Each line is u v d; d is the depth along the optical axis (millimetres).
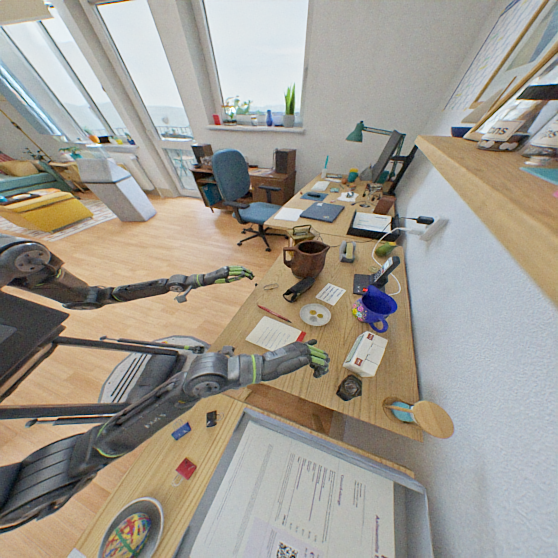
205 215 2611
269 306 603
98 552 263
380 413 392
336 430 793
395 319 570
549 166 217
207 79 1778
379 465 324
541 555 193
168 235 2187
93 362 1086
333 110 1577
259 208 1816
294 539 283
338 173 1996
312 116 1654
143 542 263
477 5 1025
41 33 1872
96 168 1890
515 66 572
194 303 1424
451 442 325
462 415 325
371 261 790
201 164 2134
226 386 282
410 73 1290
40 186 2776
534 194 141
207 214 2637
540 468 216
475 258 438
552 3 518
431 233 669
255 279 1633
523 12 674
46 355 608
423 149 399
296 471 336
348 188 1594
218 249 1978
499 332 320
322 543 280
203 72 1718
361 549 276
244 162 1584
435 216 647
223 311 1370
